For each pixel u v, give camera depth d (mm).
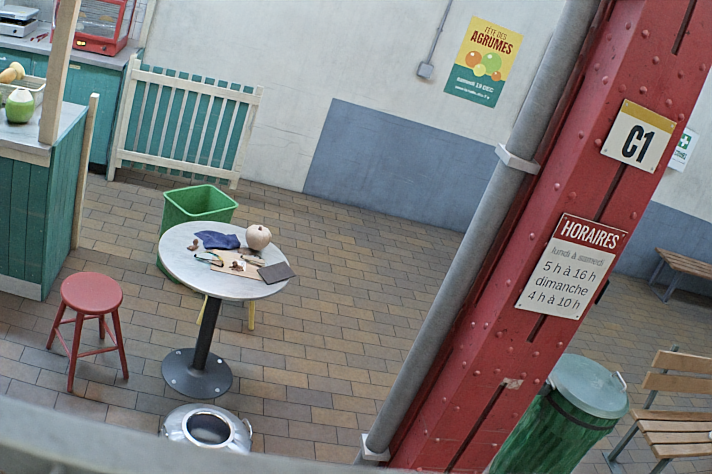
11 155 2513
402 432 2170
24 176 2589
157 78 3971
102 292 2526
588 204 1573
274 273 2597
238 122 4293
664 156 1529
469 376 1830
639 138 1480
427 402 2034
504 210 1746
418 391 2127
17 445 191
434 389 2007
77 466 198
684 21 1348
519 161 1657
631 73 1396
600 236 1619
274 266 2629
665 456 2762
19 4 4062
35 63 3780
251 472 225
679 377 3076
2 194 2613
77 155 3063
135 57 3892
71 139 2827
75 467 197
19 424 199
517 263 1687
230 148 4382
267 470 229
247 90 4185
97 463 201
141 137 4172
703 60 1396
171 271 2388
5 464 195
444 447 1991
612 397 2170
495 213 1746
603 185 1549
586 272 1675
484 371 1828
